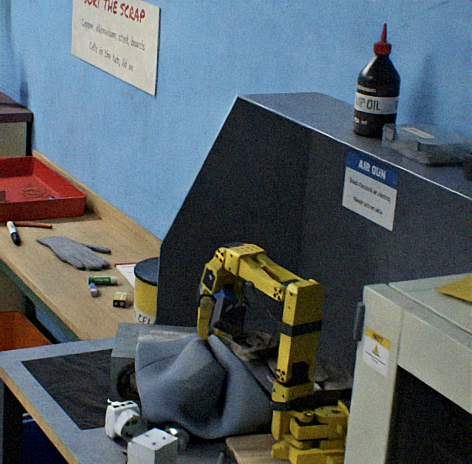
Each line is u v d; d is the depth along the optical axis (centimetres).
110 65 302.8
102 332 244.5
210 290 183.5
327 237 221.5
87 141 321.5
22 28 358.2
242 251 179.5
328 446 176.2
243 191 220.2
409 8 196.7
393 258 204.3
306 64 224.9
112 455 176.4
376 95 187.6
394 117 190.1
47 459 302.9
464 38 185.5
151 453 165.3
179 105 272.2
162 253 216.3
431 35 192.3
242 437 182.6
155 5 278.6
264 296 229.6
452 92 189.0
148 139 288.1
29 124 360.0
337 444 176.6
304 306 170.6
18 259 281.1
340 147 215.3
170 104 276.2
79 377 200.1
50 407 189.4
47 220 310.0
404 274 201.9
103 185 314.5
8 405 207.0
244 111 215.2
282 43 231.7
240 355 212.7
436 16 190.9
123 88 298.3
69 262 280.0
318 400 197.5
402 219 201.1
